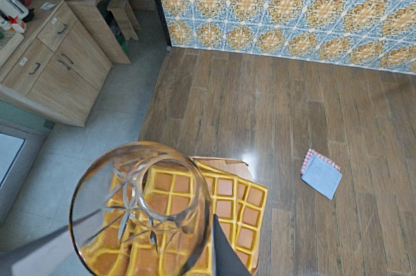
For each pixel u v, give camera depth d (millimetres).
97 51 1631
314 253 454
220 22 625
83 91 1536
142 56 1994
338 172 533
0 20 1000
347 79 678
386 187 512
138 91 1796
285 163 555
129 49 2050
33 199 1399
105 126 1648
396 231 464
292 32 611
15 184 1387
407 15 480
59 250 74
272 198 515
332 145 572
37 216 1345
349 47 622
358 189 514
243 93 666
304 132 595
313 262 446
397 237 459
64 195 1405
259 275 441
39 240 70
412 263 433
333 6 500
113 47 1715
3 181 1302
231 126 613
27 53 1028
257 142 587
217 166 338
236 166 408
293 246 463
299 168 547
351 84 668
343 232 471
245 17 589
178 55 757
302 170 538
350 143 573
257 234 263
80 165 1504
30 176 1478
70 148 1571
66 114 1389
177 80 702
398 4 458
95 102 1764
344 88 661
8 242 1273
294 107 635
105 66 1782
